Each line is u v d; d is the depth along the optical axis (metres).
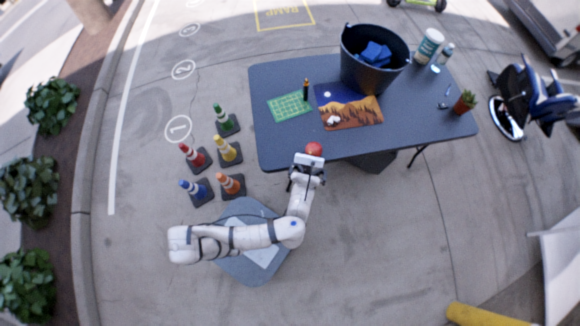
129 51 2.232
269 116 0.982
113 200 1.610
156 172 1.688
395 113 0.982
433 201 1.570
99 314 1.267
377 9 2.351
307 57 1.097
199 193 1.525
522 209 1.496
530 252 1.348
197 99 1.907
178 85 1.975
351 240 1.502
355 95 1.011
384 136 0.943
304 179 0.669
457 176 1.630
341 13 2.297
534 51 2.353
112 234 1.513
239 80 1.961
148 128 1.828
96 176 1.686
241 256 1.203
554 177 1.580
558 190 1.525
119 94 1.993
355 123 0.962
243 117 1.829
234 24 2.254
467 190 1.587
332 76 1.052
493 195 1.560
